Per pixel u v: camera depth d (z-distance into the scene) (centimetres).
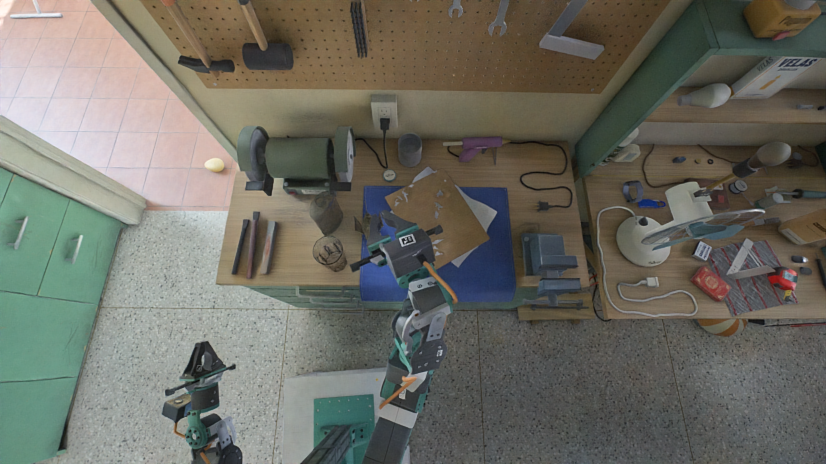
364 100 101.8
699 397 177.0
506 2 66.0
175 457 163.7
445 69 87.5
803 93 94.4
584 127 113.8
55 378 164.3
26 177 144.6
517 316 188.0
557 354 182.2
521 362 180.6
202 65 77.9
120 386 172.8
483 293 105.2
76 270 166.3
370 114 107.9
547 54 82.8
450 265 105.9
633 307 103.2
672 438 170.8
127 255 193.9
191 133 219.6
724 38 68.5
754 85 88.5
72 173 159.4
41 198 150.1
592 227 111.4
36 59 235.6
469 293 105.1
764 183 117.3
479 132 116.9
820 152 120.6
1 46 238.8
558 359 181.4
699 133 115.0
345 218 110.1
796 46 68.3
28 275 145.1
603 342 184.6
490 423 171.3
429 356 56.7
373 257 61.3
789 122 91.8
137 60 237.0
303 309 186.7
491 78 90.4
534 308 179.5
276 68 77.2
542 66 86.4
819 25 70.3
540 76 89.6
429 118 109.8
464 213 110.8
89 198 168.0
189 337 180.9
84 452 163.4
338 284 103.6
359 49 76.1
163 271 191.5
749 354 184.2
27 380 151.7
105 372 174.6
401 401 63.9
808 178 118.4
